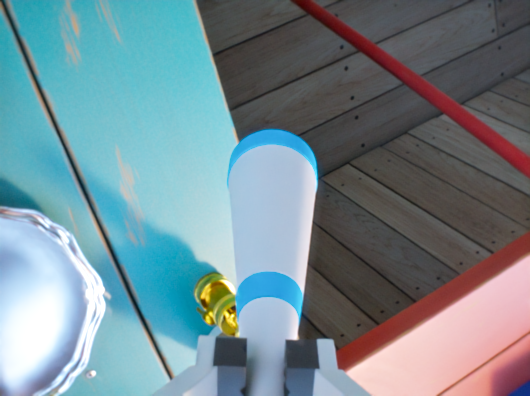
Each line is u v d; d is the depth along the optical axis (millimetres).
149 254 592
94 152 534
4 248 512
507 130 1831
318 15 1215
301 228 280
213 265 627
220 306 590
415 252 1526
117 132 537
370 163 1855
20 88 489
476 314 837
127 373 629
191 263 615
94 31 498
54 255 532
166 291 614
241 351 211
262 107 1708
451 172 1737
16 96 489
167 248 598
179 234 598
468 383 887
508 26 1984
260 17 1612
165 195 577
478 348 867
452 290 824
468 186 1673
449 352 841
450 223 1575
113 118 531
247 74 1654
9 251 515
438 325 810
